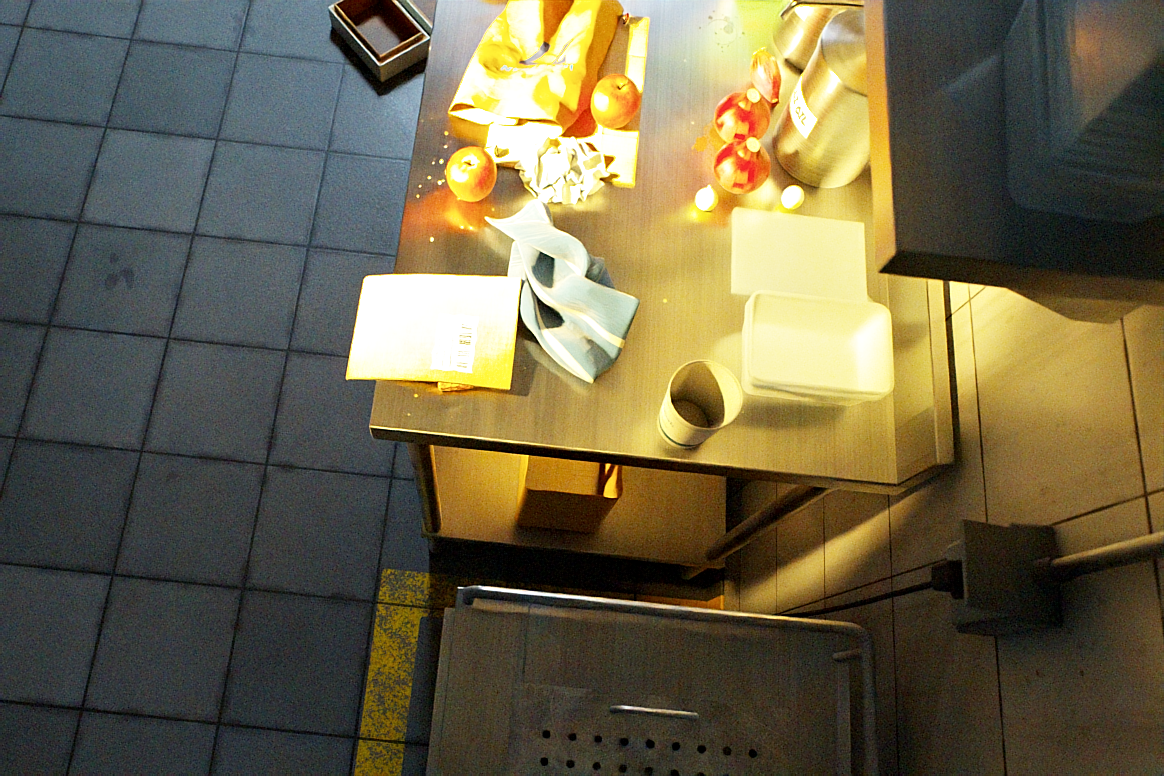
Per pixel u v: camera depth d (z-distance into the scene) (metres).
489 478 1.614
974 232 0.542
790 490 1.178
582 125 1.086
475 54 1.101
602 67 1.115
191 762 1.660
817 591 1.245
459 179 0.995
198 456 1.842
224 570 1.773
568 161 1.036
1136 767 0.620
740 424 0.982
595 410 0.976
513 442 0.960
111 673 1.700
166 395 1.878
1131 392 0.663
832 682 0.922
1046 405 0.765
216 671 1.713
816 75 0.959
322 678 1.721
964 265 0.542
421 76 2.170
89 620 1.727
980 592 0.701
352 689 1.719
